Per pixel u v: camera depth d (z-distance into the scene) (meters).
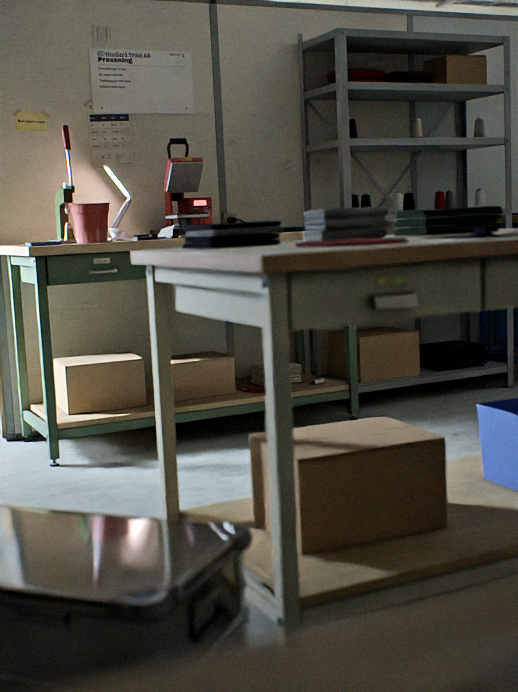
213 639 1.736
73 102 4.295
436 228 2.630
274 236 2.402
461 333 5.348
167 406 2.525
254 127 4.691
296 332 4.818
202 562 1.690
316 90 4.625
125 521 1.943
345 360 4.790
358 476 2.245
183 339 4.637
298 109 4.785
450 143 4.717
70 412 3.979
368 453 2.249
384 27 4.954
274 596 2.040
